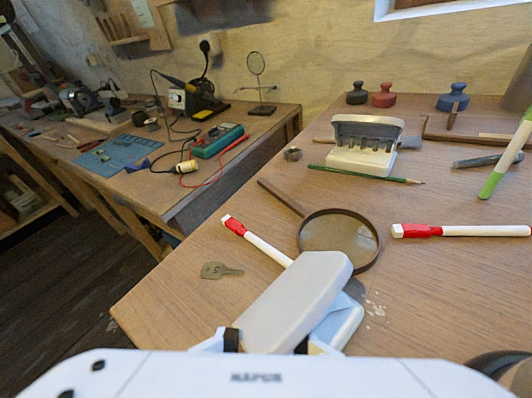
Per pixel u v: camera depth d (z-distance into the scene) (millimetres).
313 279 171
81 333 1145
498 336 183
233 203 367
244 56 801
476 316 196
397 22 518
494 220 262
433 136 395
